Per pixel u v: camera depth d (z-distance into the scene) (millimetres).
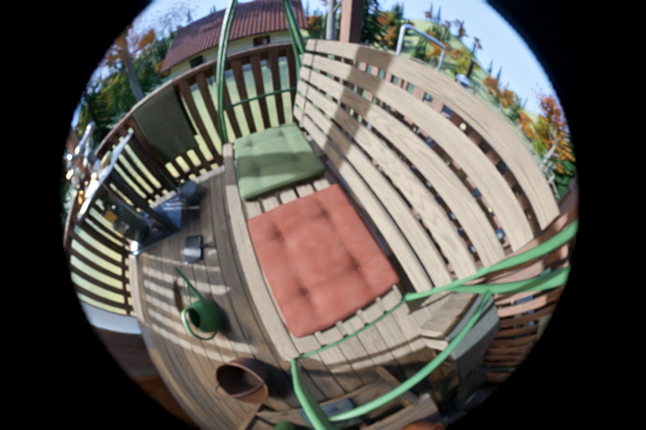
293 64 857
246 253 528
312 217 561
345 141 577
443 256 859
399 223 448
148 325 474
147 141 663
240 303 772
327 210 590
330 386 493
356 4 494
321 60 525
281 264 471
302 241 512
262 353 609
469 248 944
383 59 302
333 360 607
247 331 679
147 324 474
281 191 674
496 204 180
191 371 384
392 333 682
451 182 274
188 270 835
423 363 512
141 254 809
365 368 562
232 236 1003
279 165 692
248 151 742
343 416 123
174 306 663
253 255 526
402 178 401
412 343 622
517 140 106
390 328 703
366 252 497
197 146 987
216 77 682
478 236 226
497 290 237
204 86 683
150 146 707
